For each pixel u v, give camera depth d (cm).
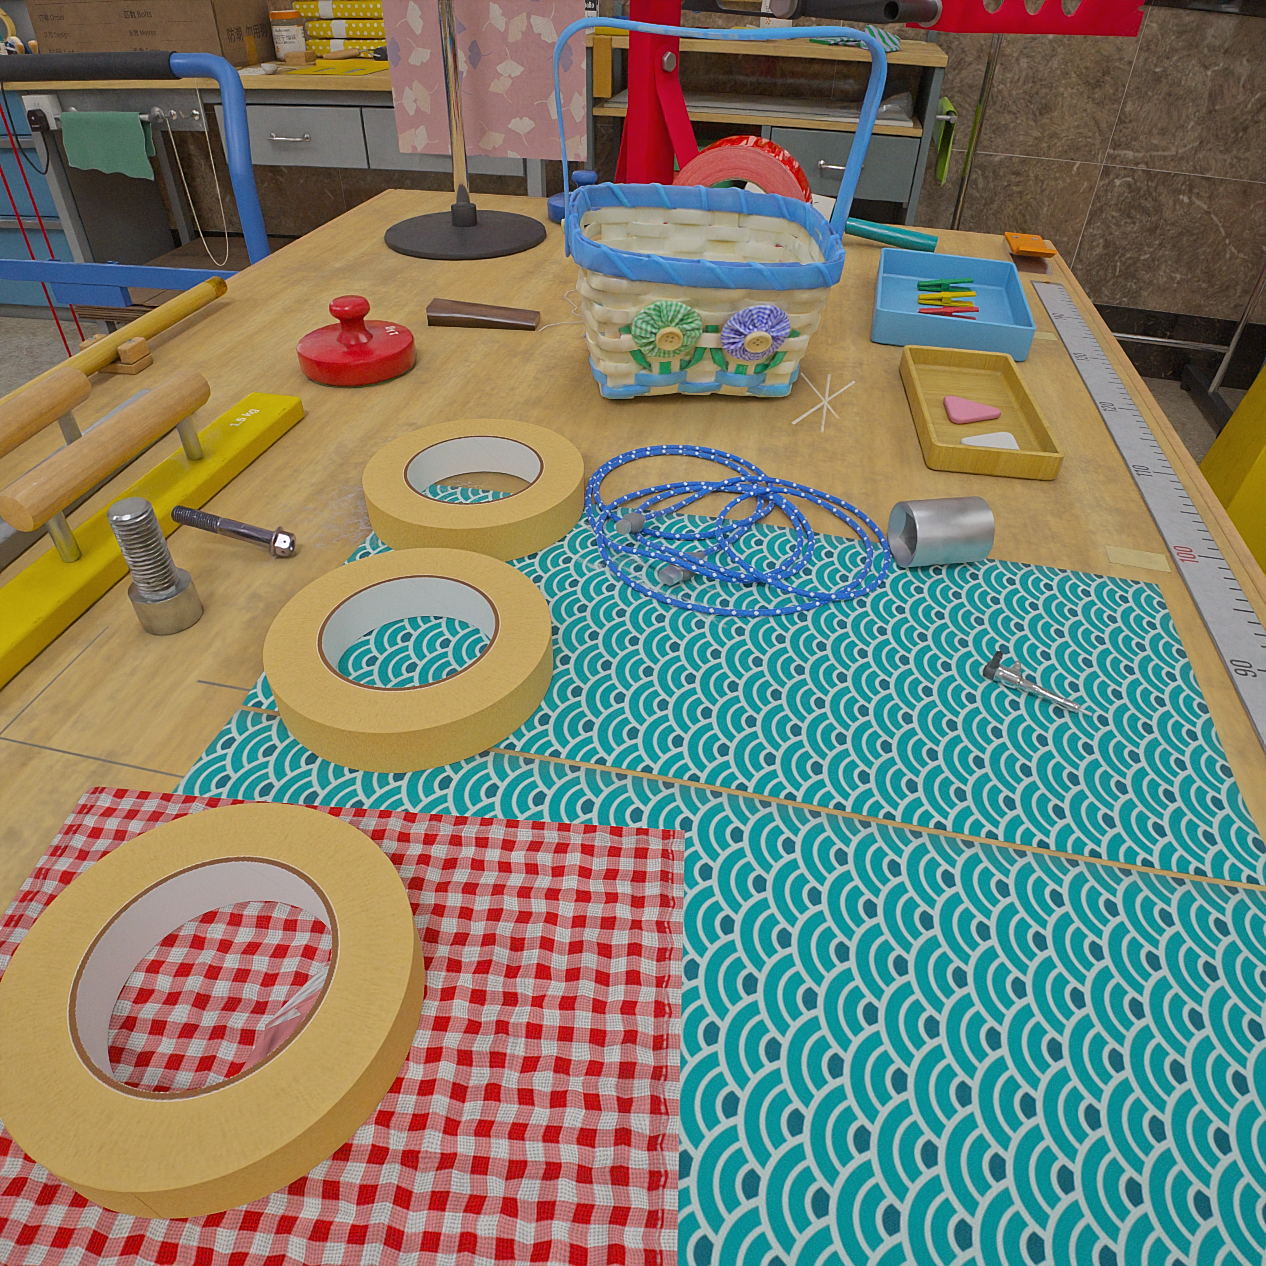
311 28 229.8
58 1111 21.9
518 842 32.1
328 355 62.0
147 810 32.8
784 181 71.4
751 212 63.3
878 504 51.5
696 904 30.3
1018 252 89.2
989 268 81.9
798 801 34.0
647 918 29.7
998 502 52.0
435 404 60.8
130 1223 22.0
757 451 56.2
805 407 61.5
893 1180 23.5
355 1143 23.9
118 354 64.3
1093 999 27.6
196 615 41.7
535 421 59.0
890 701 38.4
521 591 40.1
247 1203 22.5
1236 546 48.9
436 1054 25.9
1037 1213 22.7
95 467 42.4
